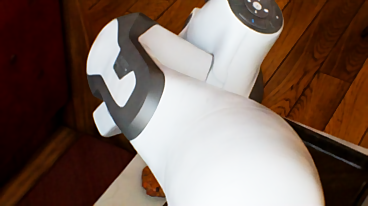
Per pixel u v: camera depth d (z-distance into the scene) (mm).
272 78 2832
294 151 504
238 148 494
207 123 546
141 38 763
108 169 1844
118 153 1884
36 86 1719
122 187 1441
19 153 1868
